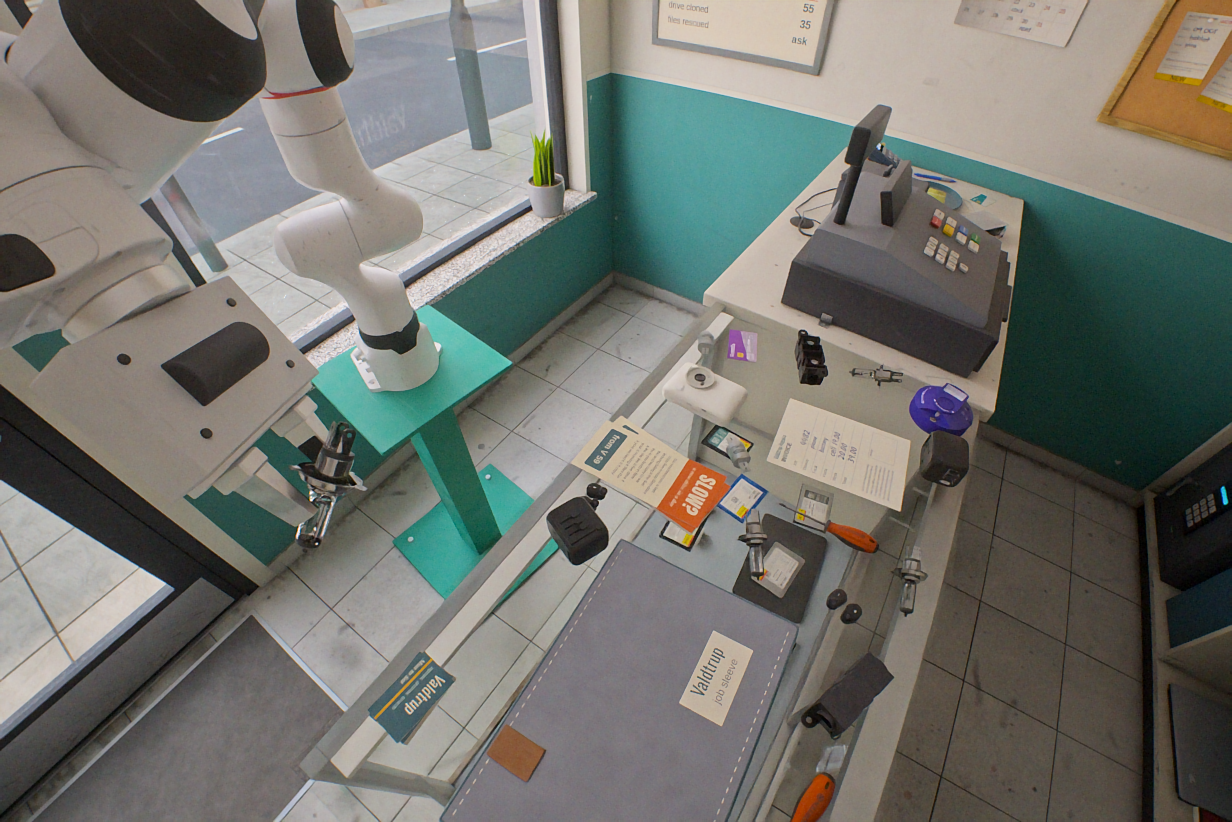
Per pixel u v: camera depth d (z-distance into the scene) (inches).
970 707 54.09
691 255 91.40
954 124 56.31
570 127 77.91
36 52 8.62
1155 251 52.31
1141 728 51.89
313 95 24.53
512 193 133.77
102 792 45.43
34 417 34.96
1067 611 61.42
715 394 31.72
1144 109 45.16
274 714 51.75
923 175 59.14
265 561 60.22
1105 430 68.54
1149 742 50.01
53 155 8.24
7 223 7.41
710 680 20.91
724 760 18.92
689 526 26.97
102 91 9.12
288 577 62.52
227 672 54.26
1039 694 54.79
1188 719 47.94
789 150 69.53
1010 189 57.26
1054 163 53.00
